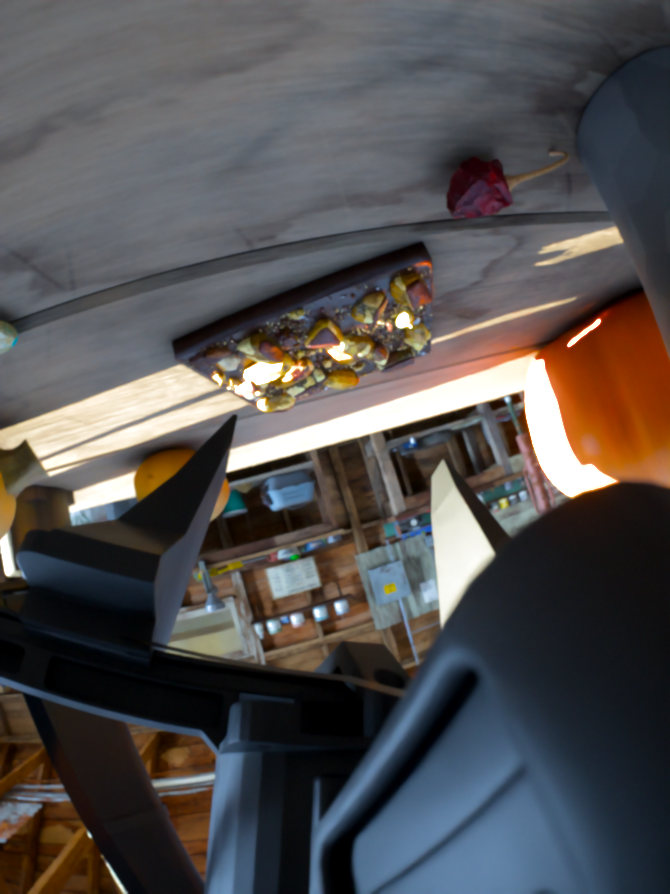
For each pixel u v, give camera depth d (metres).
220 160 0.093
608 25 0.061
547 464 0.301
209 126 0.082
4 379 0.150
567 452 0.277
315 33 0.065
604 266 0.202
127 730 0.236
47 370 0.157
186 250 0.121
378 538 4.345
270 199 0.111
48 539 0.074
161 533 0.095
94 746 0.217
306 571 4.132
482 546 0.127
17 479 0.175
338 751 0.063
